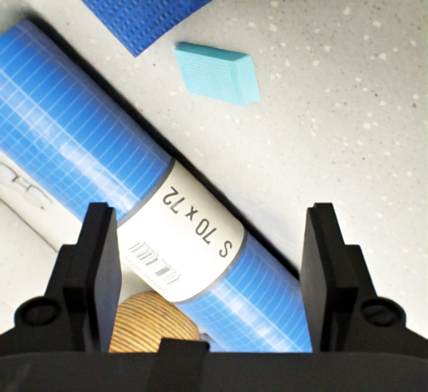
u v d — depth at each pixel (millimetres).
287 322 388
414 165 282
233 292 376
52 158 342
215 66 293
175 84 334
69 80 341
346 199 330
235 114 326
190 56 298
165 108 358
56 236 664
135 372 106
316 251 161
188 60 302
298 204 359
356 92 267
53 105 333
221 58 288
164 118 366
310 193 344
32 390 103
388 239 337
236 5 266
